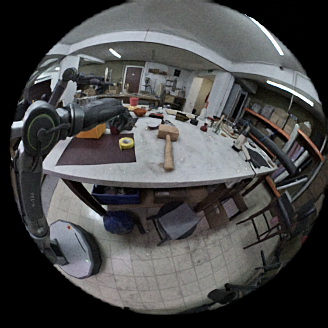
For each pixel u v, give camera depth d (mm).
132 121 628
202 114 1111
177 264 519
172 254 607
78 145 324
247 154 576
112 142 400
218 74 2100
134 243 624
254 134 1157
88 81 246
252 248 567
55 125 61
